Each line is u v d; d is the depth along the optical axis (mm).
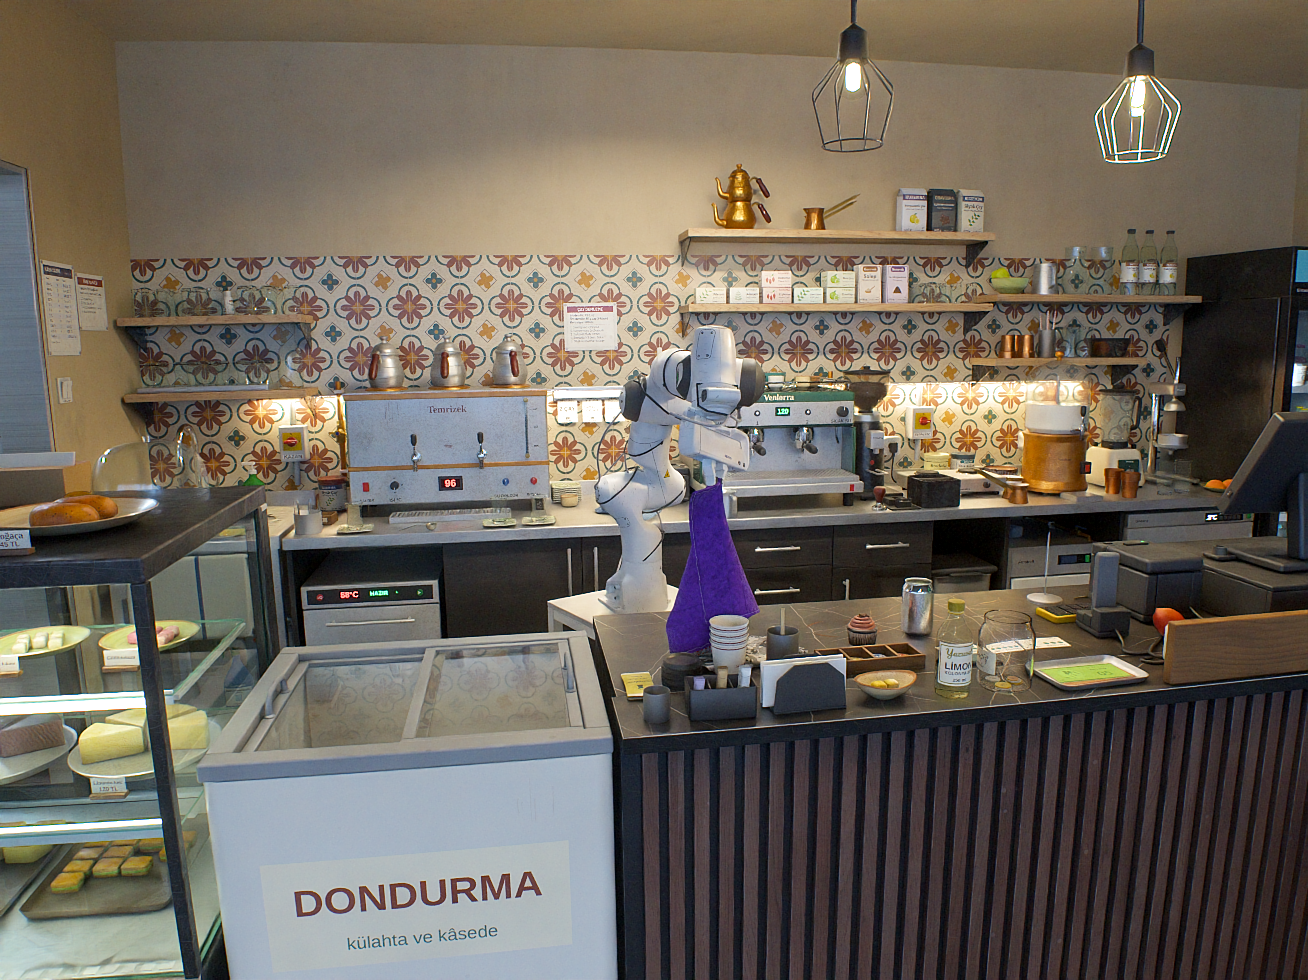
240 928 1414
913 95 3709
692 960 1644
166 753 1302
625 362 3702
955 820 1664
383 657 1888
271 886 1410
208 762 1373
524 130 3492
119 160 3253
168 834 1321
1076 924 1751
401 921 1455
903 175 3758
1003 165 3820
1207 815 1759
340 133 3387
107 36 3152
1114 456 3714
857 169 3723
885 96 3691
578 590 3182
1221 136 3959
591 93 3508
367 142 3408
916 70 3693
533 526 3128
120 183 3260
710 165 3627
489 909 1476
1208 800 1753
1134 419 4116
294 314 3264
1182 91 3893
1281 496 1941
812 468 3562
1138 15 1684
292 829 1401
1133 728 1694
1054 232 3906
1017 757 1682
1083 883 1736
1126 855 1742
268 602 1881
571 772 1459
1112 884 1763
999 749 1673
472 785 1436
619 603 2482
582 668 1768
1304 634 1603
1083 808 1709
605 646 1835
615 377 3706
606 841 1493
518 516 3310
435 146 3450
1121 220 3948
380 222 3464
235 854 1393
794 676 1486
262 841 1396
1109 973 1787
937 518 3334
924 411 3866
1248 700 1743
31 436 2703
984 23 3215
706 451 1650
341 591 3062
